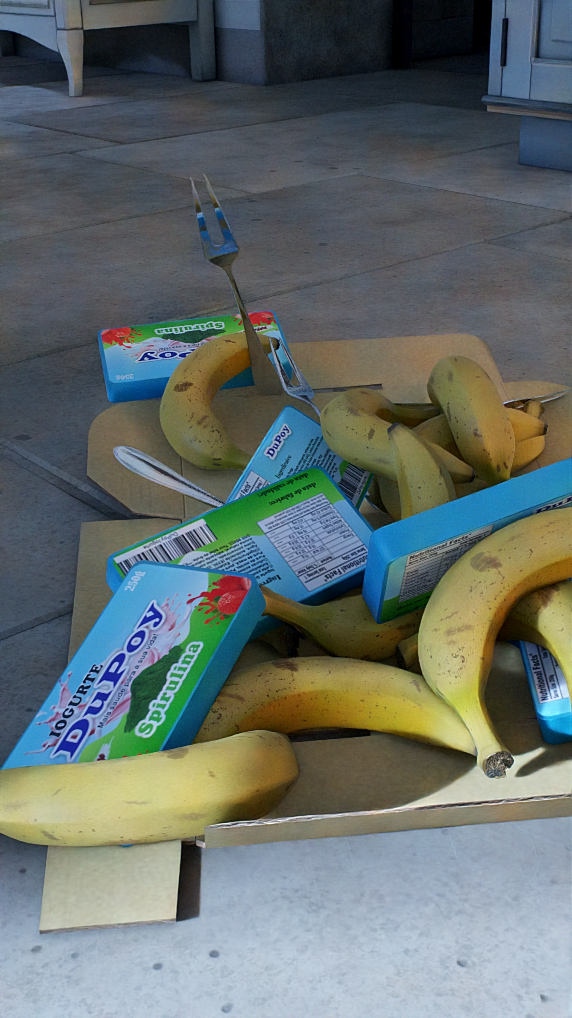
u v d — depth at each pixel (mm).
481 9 5369
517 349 1185
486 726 580
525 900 524
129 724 574
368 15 3287
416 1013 472
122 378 962
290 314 1311
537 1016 469
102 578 783
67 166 2151
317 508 725
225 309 1346
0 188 1984
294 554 702
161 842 556
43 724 590
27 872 547
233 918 519
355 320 1285
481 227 1651
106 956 502
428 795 581
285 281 1432
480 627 591
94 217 1770
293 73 3185
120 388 960
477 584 596
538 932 507
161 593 633
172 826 508
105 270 1499
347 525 721
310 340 1228
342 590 708
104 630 625
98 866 543
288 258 1529
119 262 1533
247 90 3048
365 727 617
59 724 587
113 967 496
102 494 909
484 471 781
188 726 575
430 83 3078
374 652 672
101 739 572
